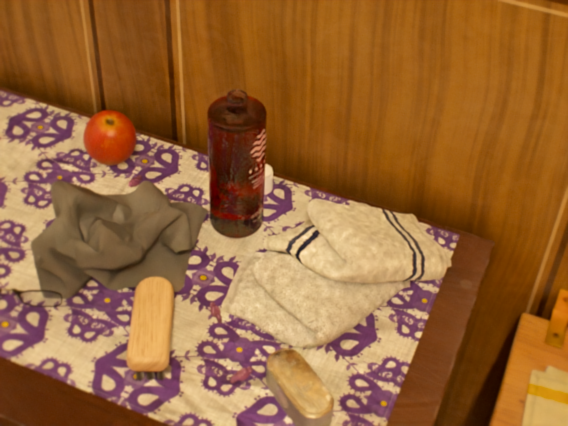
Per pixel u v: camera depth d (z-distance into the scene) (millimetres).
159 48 1093
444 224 1086
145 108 1167
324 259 936
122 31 1100
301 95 1051
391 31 949
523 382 1017
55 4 1117
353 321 919
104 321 926
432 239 1020
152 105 1159
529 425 970
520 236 1051
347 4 950
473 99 961
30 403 958
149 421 854
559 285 1074
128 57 1123
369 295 936
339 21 967
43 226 1026
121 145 1077
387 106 1011
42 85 1219
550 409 986
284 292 918
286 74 1040
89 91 1189
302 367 860
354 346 918
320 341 892
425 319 950
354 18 957
